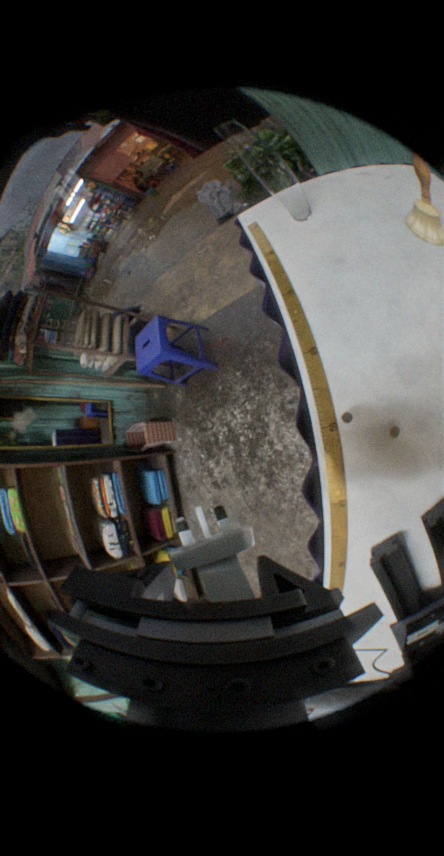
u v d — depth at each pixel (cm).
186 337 162.6
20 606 31.1
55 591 63.7
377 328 18.4
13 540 67.5
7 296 61.3
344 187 15.5
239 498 124.9
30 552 62.0
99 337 121.8
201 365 130.7
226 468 132.5
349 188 15.0
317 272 22.9
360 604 15.0
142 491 155.4
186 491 157.8
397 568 11.3
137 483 164.8
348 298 20.4
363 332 19.6
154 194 274.6
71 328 689.9
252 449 120.5
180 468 162.7
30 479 95.9
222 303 138.6
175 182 237.6
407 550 13.3
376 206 13.2
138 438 176.9
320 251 22.0
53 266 441.1
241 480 124.6
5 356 80.2
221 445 135.8
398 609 8.4
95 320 116.1
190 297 162.5
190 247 172.1
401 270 14.5
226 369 134.8
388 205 11.5
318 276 22.8
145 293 220.5
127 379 183.3
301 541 95.4
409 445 15.9
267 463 113.6
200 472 147.8
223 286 138.4
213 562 8.4
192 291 161.3
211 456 141.2
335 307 21.8
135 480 164.2
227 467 132.0
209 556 8.2
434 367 13.6
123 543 112.4
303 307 24.8
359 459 20.0
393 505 16.3
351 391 21.0
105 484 117.3
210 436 142.3
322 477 23.0
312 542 25.1
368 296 18.6
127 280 275.3
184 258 173.7
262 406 117.1
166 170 278.7
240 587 7.3
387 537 15.8
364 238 16.9
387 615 10.8
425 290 12.7
